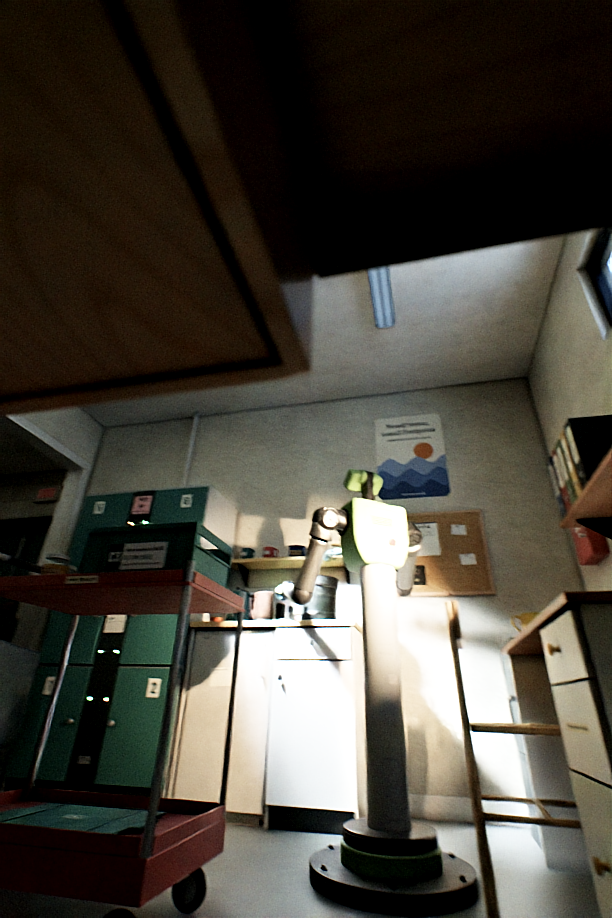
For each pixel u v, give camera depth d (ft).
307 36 0.936
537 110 1.042
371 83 1.004
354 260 1.253
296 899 4.338
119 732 7.775
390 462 11.054
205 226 0.827
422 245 1.207
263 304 0.900
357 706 7.388
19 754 7.998
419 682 8.616
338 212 1.269
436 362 10.982
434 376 11.447
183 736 7.590
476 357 10.790
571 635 3.372
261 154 0.826
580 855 5.338
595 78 0.986
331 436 11.836
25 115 0.676
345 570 9.635
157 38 0.542
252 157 0.766
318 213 1.273
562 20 0.905
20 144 0.712
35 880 3.303
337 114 1.059
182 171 0.742
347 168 1.165
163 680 8.039
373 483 7.249
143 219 0.818
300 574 6.520
